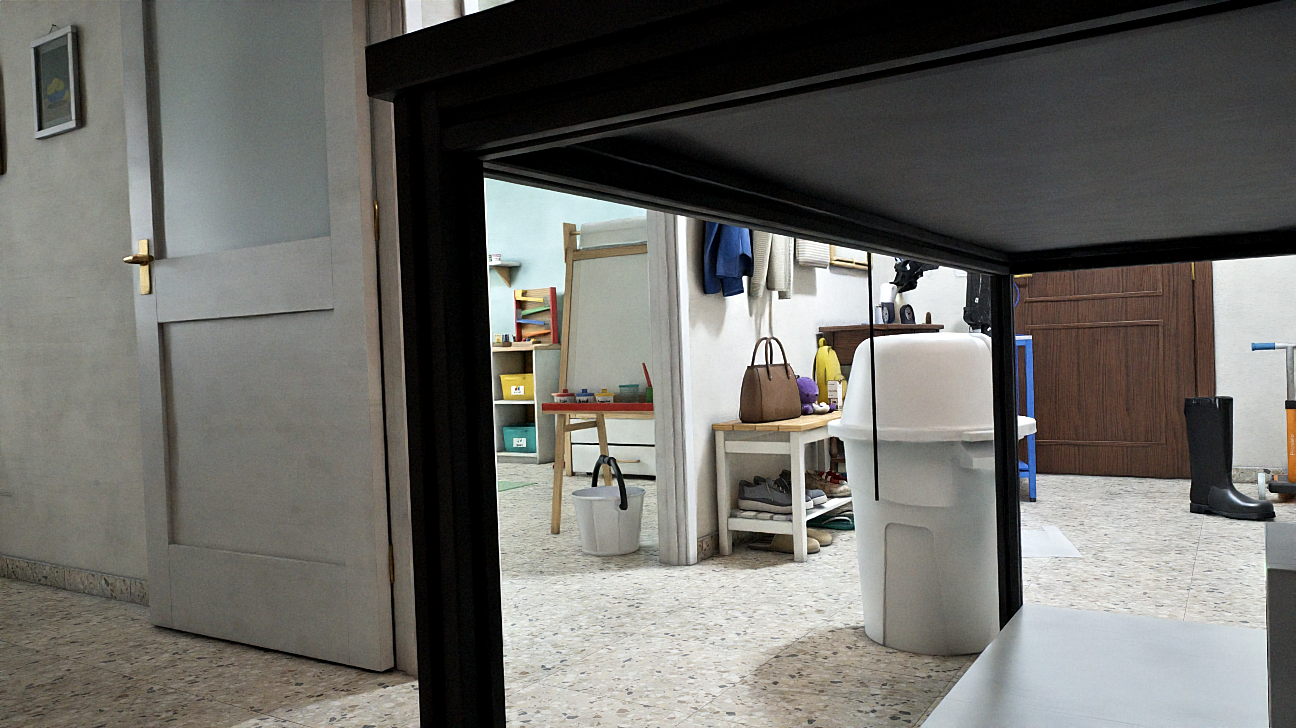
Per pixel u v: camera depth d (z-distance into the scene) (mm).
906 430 2086
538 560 3305
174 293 2518
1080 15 338
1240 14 338
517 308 6562
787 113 604
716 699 1937
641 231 3703
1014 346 1721
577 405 3650
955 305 5083
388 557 2187
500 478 5554
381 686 2088
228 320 2425
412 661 2152
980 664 1424
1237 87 581
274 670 2224
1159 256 1568
